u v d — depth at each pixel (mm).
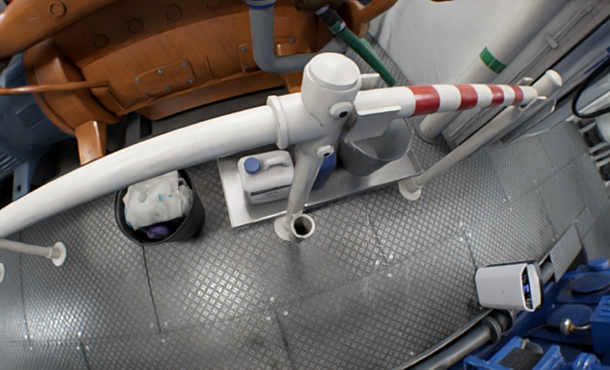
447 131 1018
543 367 314
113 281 808
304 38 716
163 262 844
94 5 325
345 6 584
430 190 962
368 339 770
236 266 850
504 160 1042
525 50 442
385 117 232
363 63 1201
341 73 170
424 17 830
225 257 859
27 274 774
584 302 514
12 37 254
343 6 593
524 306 539
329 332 781
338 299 819
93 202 909
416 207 935
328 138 249
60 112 552
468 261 861
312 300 817
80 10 314
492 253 871
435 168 739
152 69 643
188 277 831
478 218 925
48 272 791
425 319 789
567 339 438
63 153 954
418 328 778
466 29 646
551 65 367
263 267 851
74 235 857
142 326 760
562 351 412
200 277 833
